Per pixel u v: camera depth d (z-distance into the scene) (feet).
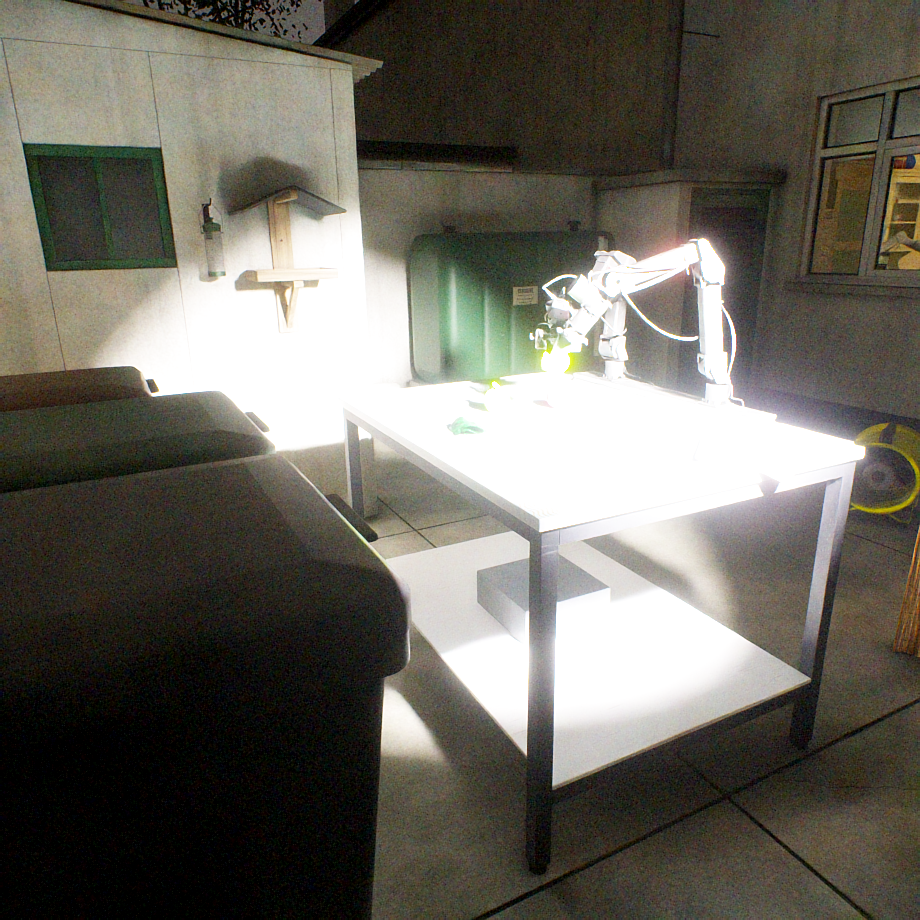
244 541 2.620
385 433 6.418
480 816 5.593
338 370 10.895
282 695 2.230
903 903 4.791
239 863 2.419
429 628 6.909
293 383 10.624
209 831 2.321
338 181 10.149
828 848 5.233
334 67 9.722
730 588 9.147
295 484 3.325
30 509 2.994
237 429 4.318
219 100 9.185
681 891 4.914
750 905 4.800
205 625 2.114
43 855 2.077
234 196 9.569
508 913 4.780
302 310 10.398
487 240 14.941
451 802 5.740
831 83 15.795
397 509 12.126
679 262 6.004
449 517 11.722
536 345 6.850
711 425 6.144
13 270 8.645
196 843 2.312
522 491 4.615
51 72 8.308
